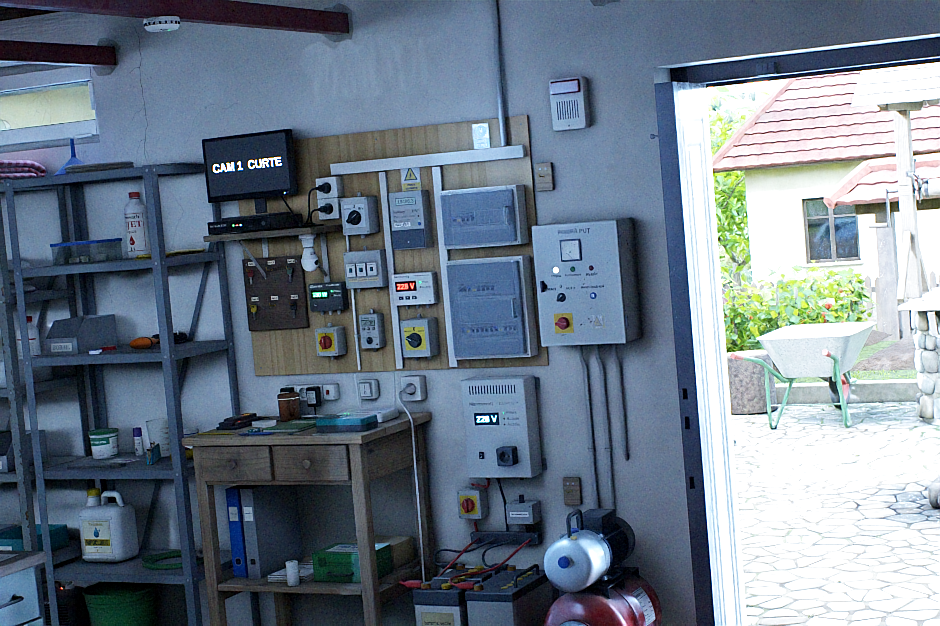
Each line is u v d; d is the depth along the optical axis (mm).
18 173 6489
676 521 5653
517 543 5881
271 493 6036
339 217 6028
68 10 4679
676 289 5368
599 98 5616
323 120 6083
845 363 11211
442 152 5876
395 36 5922
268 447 5741
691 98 5465
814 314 13939
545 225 5582
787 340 11126
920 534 7814
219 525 6467
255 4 5465
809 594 6905
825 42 5272
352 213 5954
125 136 6469
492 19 5733
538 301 5620
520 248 5785
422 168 5916
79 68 6664
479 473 5844
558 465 5820
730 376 12077
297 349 6218
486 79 5788
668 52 5496
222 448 5821
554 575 5286
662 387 5625
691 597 5658
